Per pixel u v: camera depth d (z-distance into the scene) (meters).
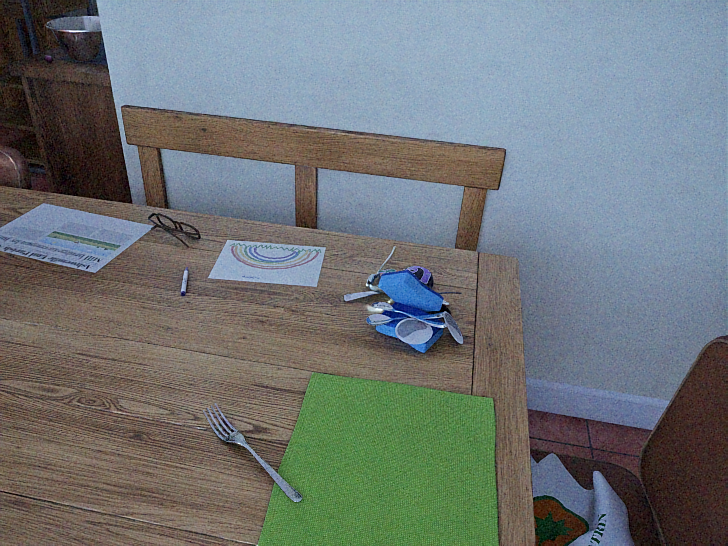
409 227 1.688
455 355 0.984
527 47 1.379
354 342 0.999
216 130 1.611
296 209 1.702
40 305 1.040
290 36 1.468
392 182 1.624
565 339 1.790
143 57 1.568
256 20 1.463
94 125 1.950
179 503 0.725
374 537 0.699
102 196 2.096
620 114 1.419
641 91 1.383
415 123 1.525
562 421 1.905
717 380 0.951
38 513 0.705
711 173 1.452
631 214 1.545
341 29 1.436
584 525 1.035
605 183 1.515
